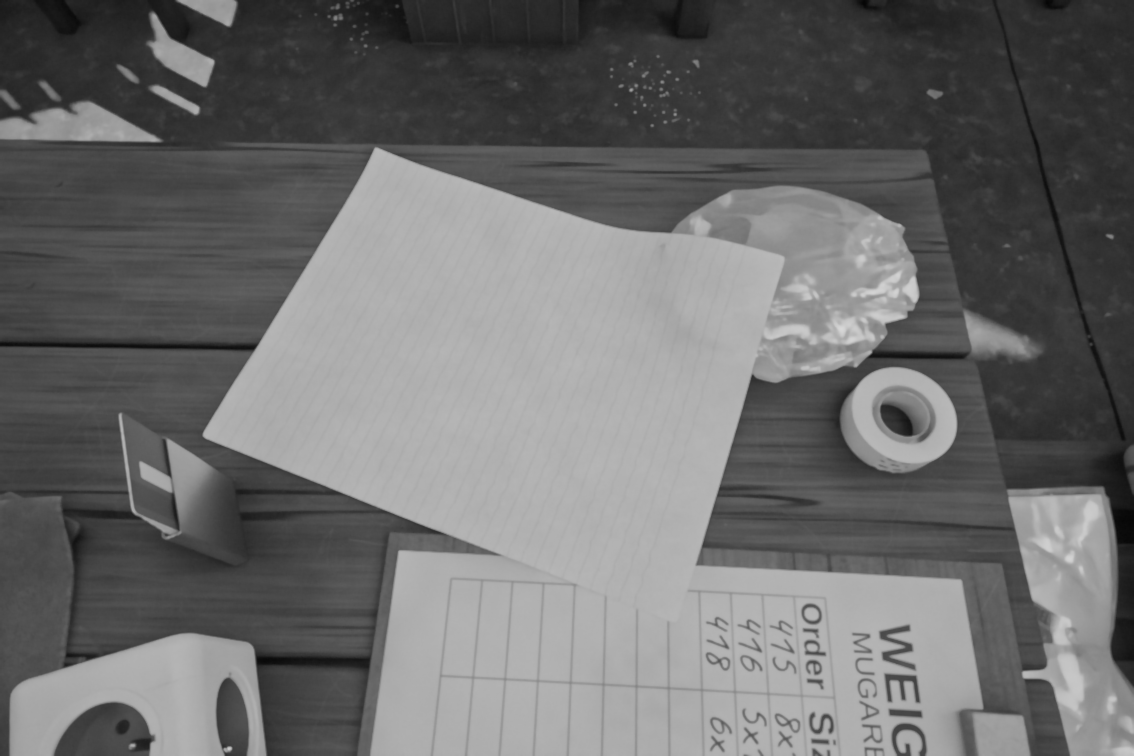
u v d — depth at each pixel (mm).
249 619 371
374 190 476
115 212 470
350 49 1583
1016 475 1069
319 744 348
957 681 355
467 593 371
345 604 373
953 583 373
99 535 388
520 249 458
